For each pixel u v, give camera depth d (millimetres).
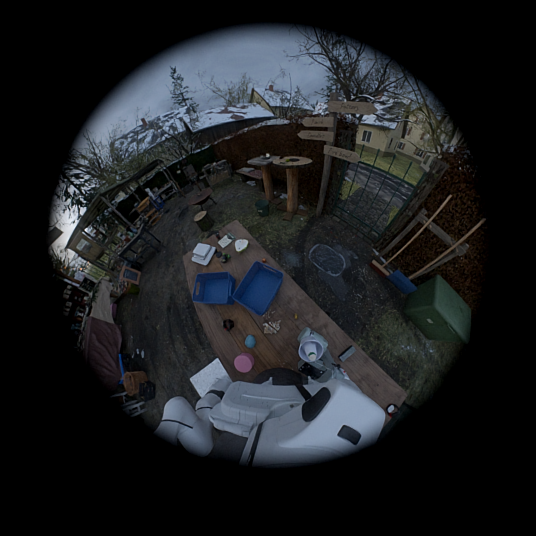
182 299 1413
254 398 75
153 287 1578
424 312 526
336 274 1376
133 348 801
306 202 2382
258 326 560
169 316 1240
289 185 1707
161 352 874
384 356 616
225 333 538
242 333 535
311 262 1547
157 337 1010
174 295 1460
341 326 990
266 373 355
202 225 2127
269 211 2336
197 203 2347
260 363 424
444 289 413
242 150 3066
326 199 1919
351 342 411
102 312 669
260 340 505
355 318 1000
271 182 2185
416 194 610
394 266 1225
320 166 1659
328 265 1477
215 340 511
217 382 351
